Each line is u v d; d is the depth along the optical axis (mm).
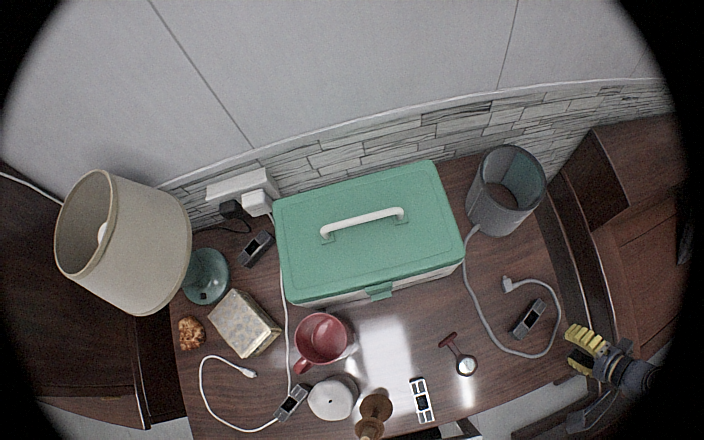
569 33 320
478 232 565
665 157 507
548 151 678
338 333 544
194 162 468
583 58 370
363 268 450
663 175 495
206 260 620
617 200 552
